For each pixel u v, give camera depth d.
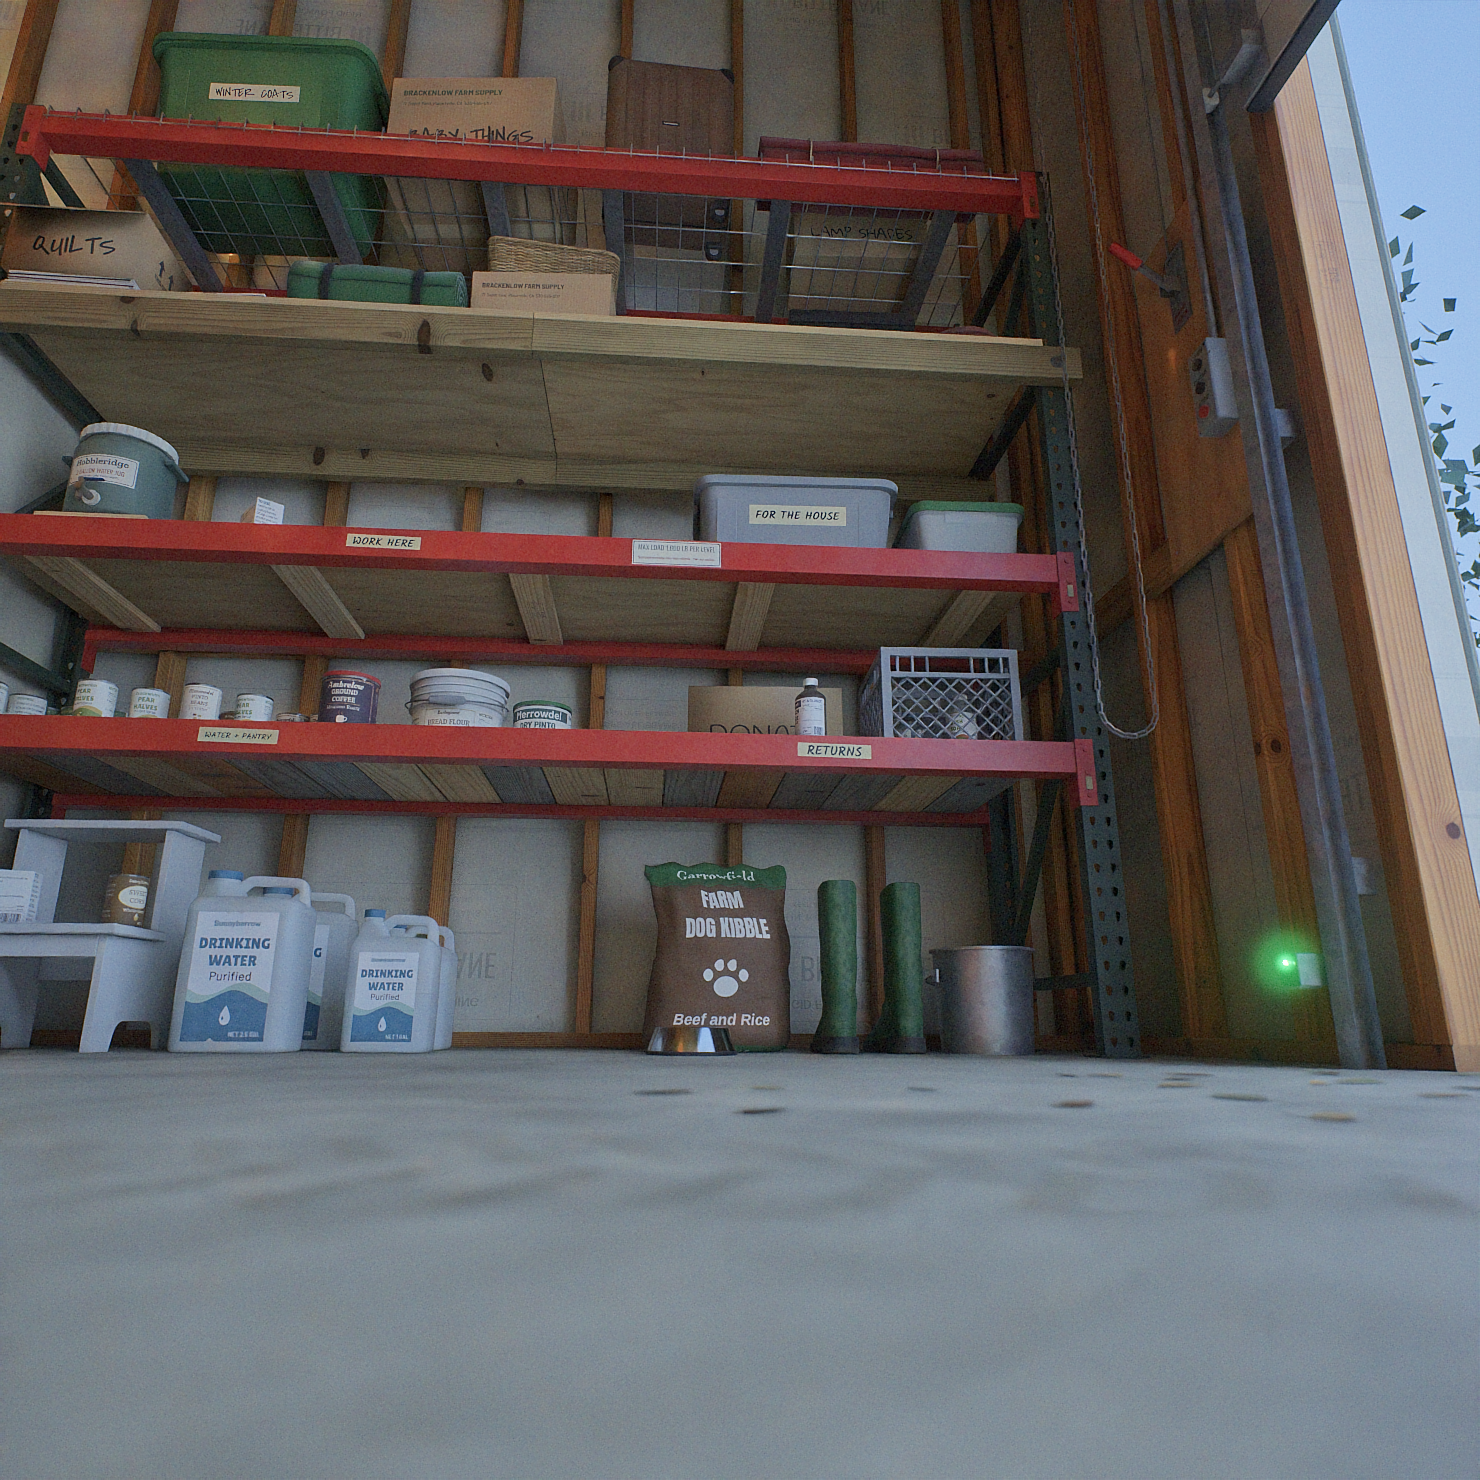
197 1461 0.140
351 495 3.085
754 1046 2.230
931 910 2.858
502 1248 0.275
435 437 2.821
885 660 2.362
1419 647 1.637
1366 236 1.872
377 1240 0.284
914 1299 0.226
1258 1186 0.390
